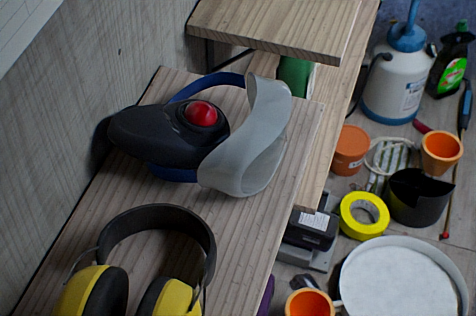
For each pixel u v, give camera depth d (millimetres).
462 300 1586
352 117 1981
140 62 801
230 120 802
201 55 1040
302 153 771
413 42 1777
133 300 645
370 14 1492
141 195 727
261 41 901
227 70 1224
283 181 743
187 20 932
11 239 603
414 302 1585
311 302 1516
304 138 786
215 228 701
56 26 588
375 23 3710
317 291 1493
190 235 687
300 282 1604
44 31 571
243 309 641
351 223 1674
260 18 930
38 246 659
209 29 914
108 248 654
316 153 1223
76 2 612
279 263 1651
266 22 925
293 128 796
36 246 655
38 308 637
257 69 1366
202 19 926
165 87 837
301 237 1581
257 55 1394
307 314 1544
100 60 692
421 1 3850
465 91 2064
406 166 1858
